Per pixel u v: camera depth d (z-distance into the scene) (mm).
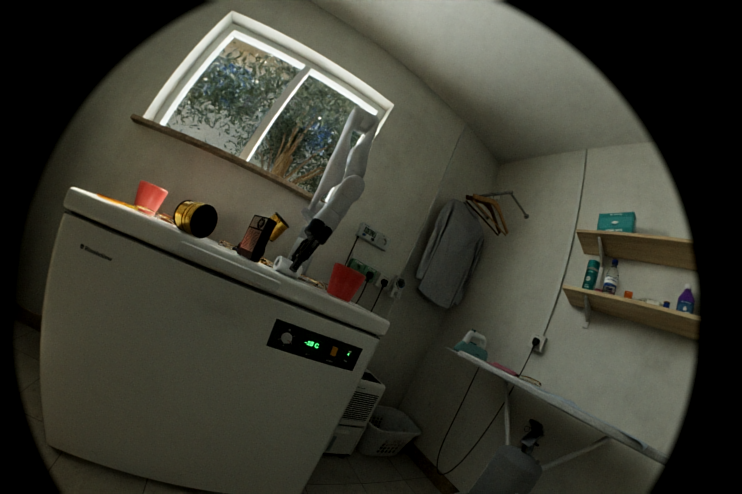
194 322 522
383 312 1556
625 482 498
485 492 640
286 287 597
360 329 743
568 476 713
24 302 611
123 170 749
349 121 706
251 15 708
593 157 961
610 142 830
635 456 510
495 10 542
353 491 1010
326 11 843
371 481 1136
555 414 893
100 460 449
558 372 956
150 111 730
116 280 412
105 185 725
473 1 545
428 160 1415
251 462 678
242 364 598
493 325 1399
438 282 1511
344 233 1321
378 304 1525
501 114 1197
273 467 717
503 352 1277
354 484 1065
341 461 1220
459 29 736
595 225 936
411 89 1223
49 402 355
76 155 598
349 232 1331
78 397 401
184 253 449
